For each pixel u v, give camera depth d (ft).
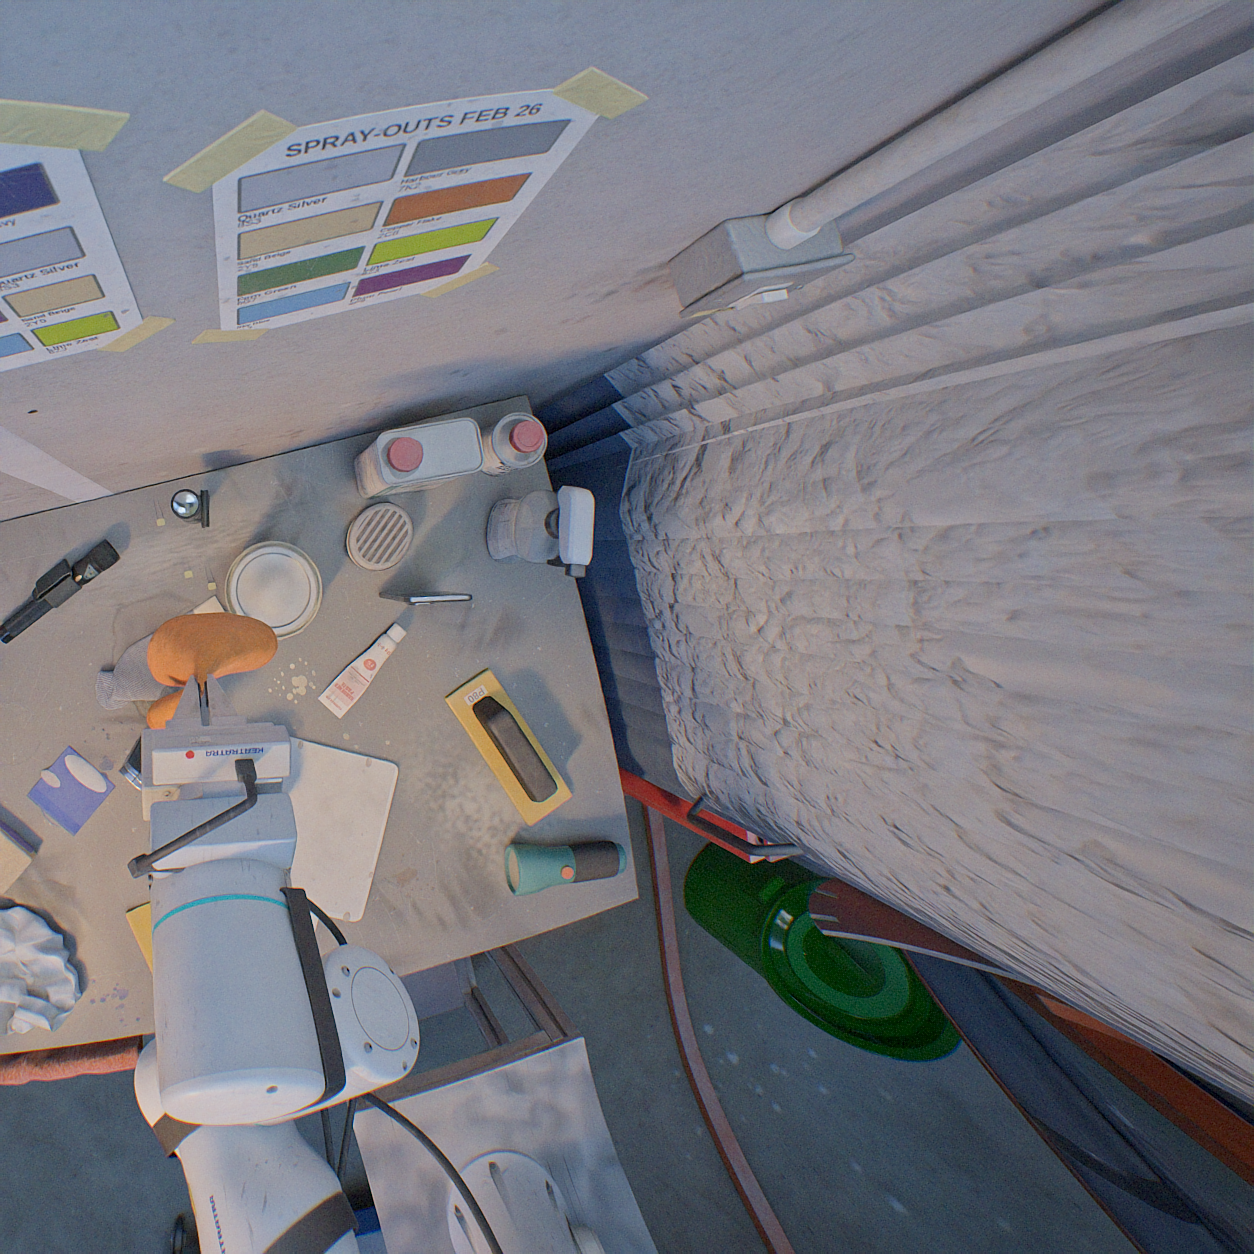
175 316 1.306
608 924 6.099
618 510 3.025
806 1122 6.024
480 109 0.832
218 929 1.518
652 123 0.929
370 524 3.176
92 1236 5.956
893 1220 6.010
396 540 3.168
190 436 2.431
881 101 1.039
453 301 1.627
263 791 1.929
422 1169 3.043
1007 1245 6.018
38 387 1.519
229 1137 1.607
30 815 3.240
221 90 0.708
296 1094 1.323
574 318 2.066
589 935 6.095
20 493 2.728
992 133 1.346
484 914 3.221
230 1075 1.290
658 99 0.861
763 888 5.009
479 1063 3.158
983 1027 4.068
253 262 1.143
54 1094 6.018
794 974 4.886
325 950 3.214
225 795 1.698
